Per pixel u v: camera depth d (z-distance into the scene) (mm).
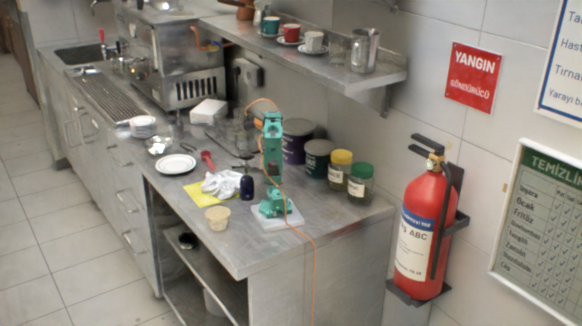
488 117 1392
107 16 3545
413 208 1478
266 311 1619
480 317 1604
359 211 1744
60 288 2700
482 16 1329
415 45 1537
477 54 1364
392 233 1851
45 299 2629
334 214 1727
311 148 1906
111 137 2292
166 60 2284
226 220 1626
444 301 1719
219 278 2007
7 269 2825
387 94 1669
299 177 1938
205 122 2321
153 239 2288
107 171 2647
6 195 3477
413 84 1584
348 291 1824
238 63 2358
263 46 1778
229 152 2084
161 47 2248
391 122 1707
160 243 2303
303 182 1907
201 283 2207
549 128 1257
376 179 1846
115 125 2273
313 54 1683
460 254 1605
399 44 1589
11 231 3127
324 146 1921
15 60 6008
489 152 1420
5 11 5404
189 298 2386
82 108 2744
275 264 1557
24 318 2514
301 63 1620
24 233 3111
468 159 1484
